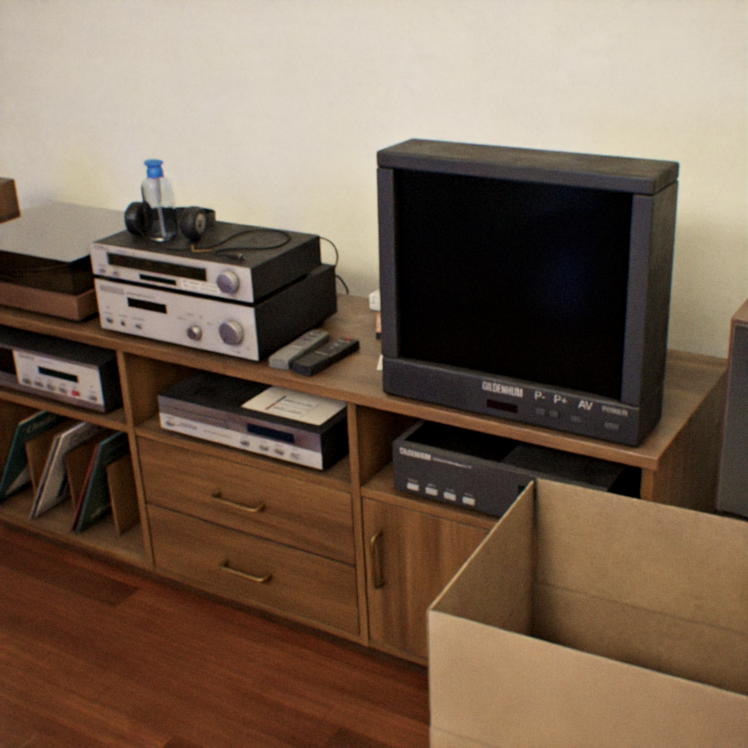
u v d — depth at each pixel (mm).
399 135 2748
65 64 3232
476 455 2224
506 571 1837
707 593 1815
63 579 2819
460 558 2203
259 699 2378
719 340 2515
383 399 2141
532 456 2117
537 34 2473
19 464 2956
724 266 2447
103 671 2483
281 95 2884
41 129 3379
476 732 1608
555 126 2531
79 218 3435
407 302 2066
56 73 3263
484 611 1774
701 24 2286
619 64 2404
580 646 1976
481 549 1717
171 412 2493
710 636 1842
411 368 2096
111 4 3063
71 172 3380
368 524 2297
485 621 1785
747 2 2225
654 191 1745
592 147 2504
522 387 1986
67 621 2658
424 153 1941
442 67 2621
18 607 2717
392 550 2289
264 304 2287
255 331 2274
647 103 2403
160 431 2538
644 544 1836
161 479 2582
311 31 2768
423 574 2270
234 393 2486
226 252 2329
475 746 1620
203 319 2337
